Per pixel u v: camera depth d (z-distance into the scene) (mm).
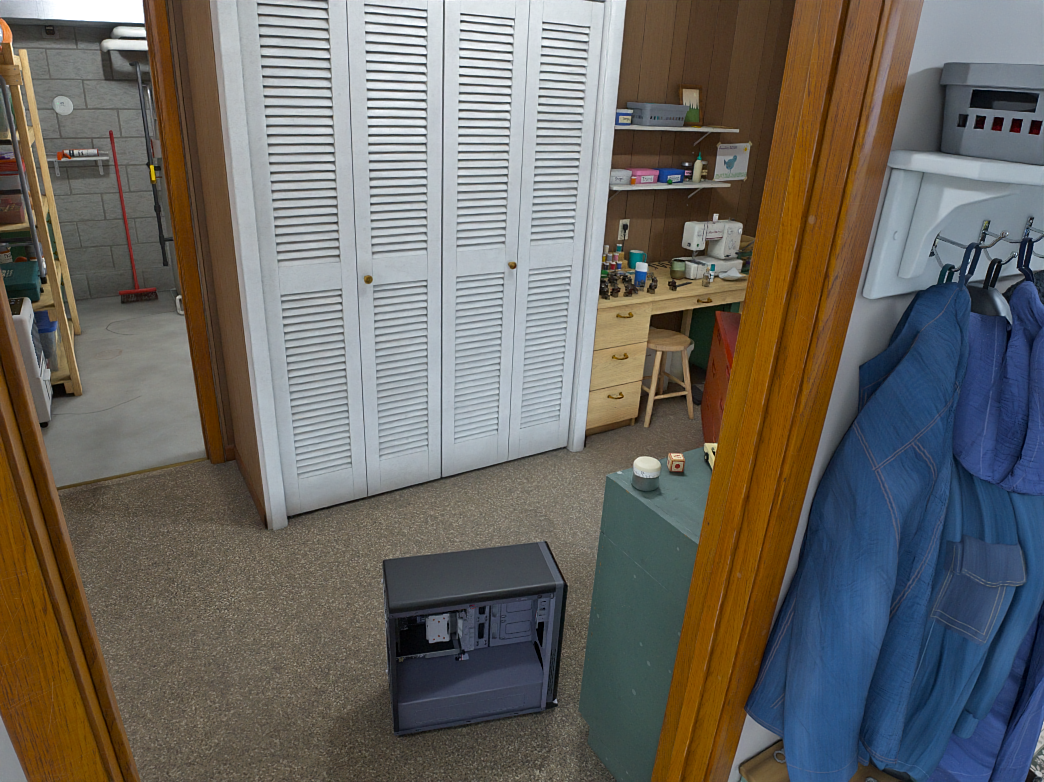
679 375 4320
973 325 948
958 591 1006
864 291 953
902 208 904
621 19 2680
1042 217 1128
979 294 1041
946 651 1042
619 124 3429
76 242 5187
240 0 2045
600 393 3510
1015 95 816
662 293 3489
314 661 2130
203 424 3144
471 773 1803
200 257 2823
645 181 3723
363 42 2272
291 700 1988
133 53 4924
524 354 3127
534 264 2961
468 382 3028
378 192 2497
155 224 5429
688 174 3907
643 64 3570
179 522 2752
